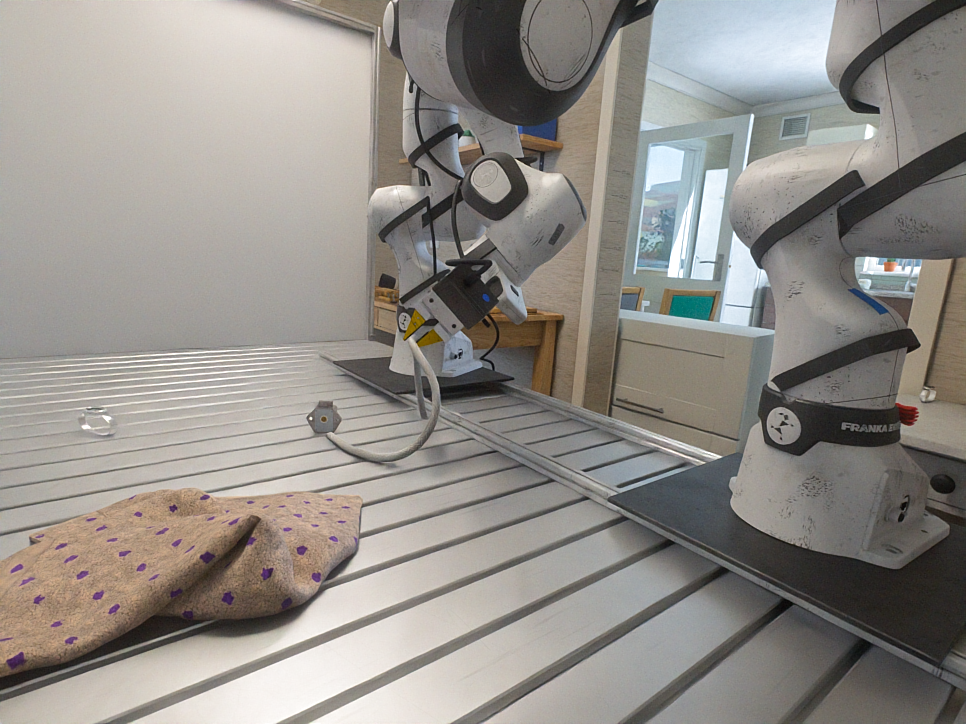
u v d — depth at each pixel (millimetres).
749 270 4536
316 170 1475
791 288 522
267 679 355
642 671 383
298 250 1488
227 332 1416
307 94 1423
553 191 699
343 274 1581
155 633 389
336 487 647
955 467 938
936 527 560
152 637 385
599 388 2222
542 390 2268
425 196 1066
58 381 1005
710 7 3155
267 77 1356
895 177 445
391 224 1079
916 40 438
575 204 697
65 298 1195
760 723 346
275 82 1370
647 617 455
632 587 481
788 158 530
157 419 834
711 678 381
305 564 456
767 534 539
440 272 1096
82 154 1164
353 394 1043
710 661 406
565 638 411
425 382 1065
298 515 527
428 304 750
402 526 572
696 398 2038
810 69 4013
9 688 336
